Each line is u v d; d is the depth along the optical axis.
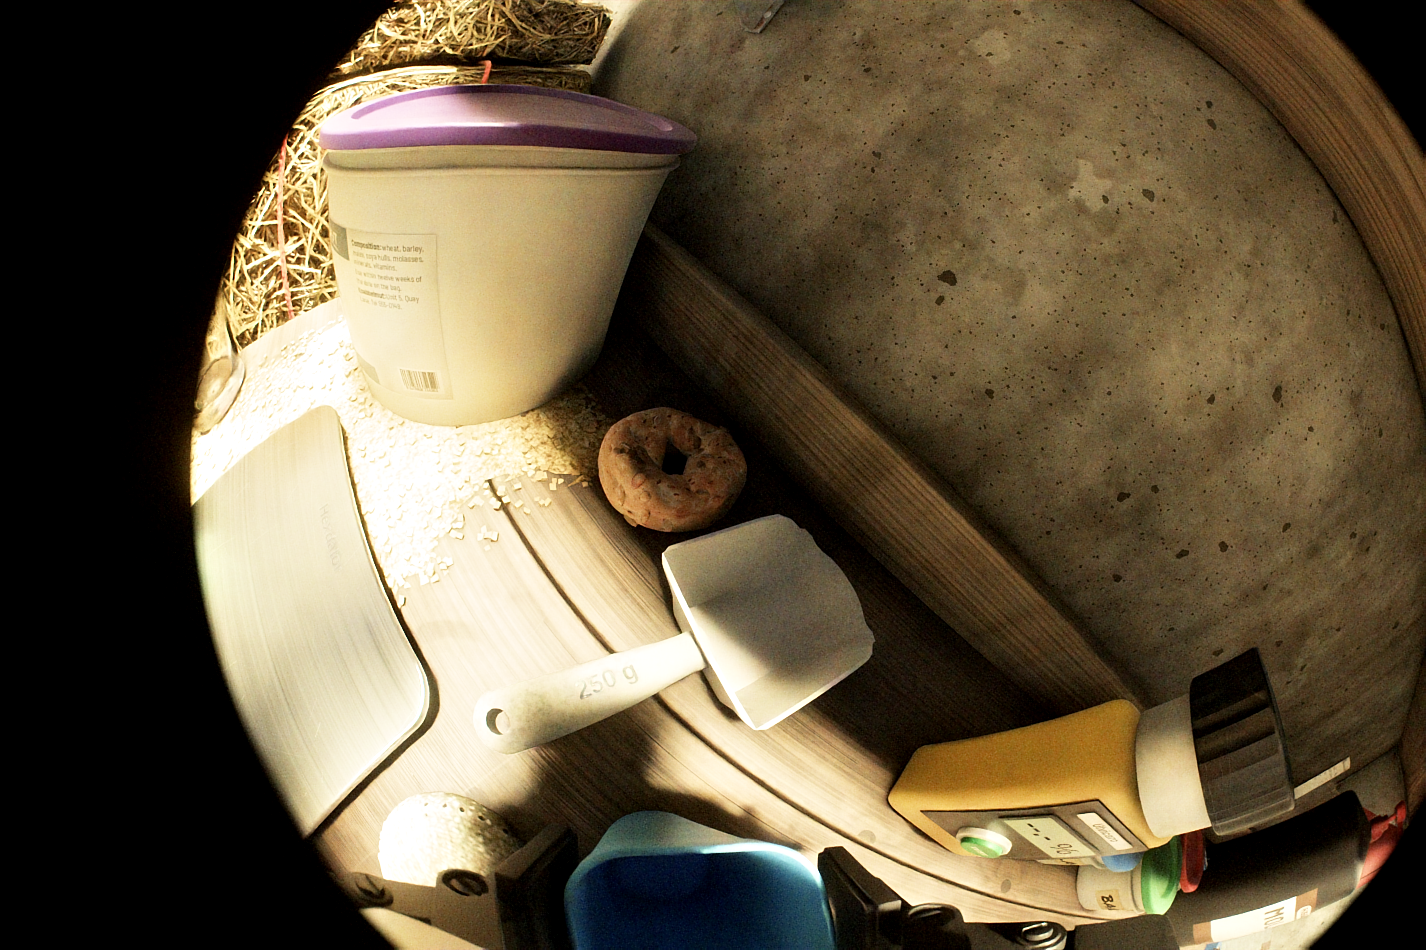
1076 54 0.095
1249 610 0.175
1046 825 0.099
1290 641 0.158
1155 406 0.170
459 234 0.077
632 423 0.196
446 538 0.119
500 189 0.076
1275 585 0.158
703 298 0.245
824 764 0.165
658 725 0.137
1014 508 0.238
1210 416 0.154
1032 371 0.197
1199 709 0.079
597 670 0.106
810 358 0.249
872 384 0.246
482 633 0.111
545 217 0.103
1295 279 0.094
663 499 0.184
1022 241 0.167
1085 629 0.240
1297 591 0.148
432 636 0.092
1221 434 0.154
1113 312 0.161
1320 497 0.123
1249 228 0.099
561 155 0.085
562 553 0.158
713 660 0.126
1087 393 0.187
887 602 0.262
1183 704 0.091
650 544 0.191
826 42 0.141
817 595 0.231
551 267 0.127
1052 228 0.156
